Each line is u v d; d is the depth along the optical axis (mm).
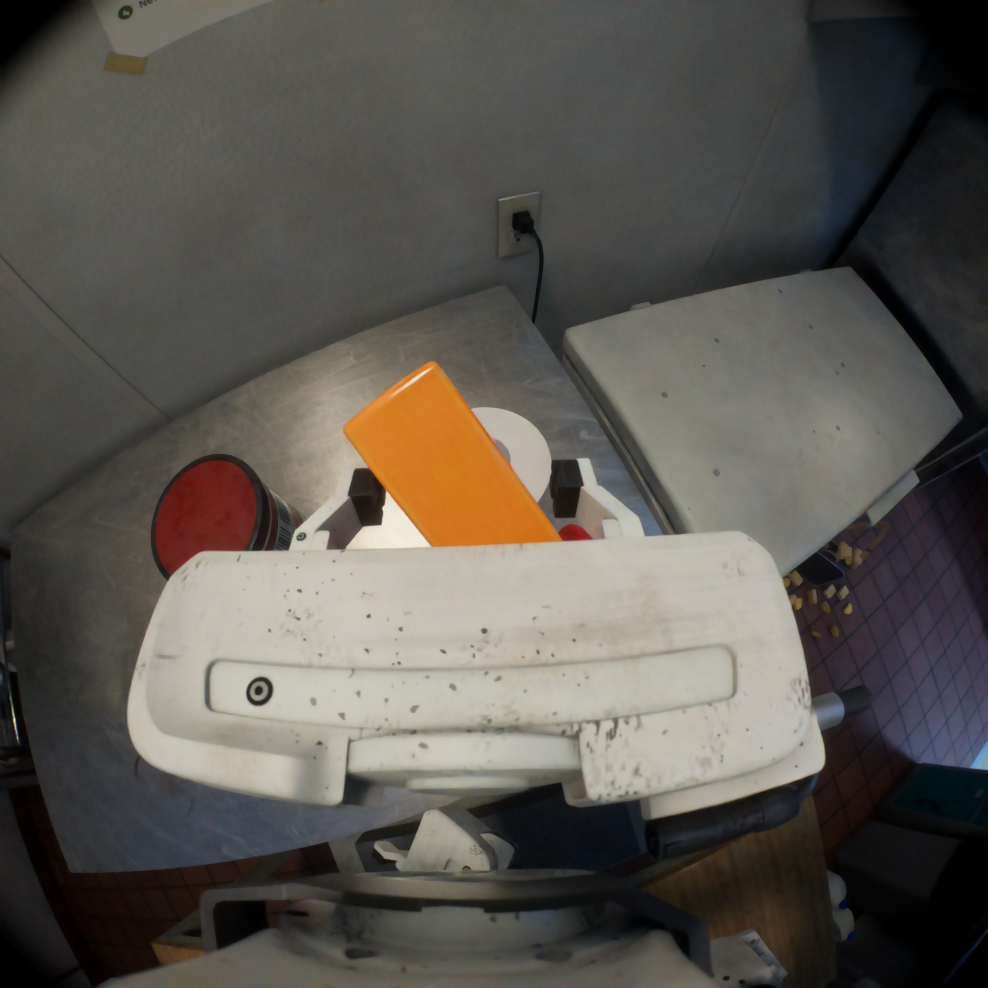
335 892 54
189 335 495
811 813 388
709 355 707
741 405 670
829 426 660
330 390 619
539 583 114
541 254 562
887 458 640
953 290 623
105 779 402
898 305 818
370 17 237
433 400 139
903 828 840
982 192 399
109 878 919
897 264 756
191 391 585
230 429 599
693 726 85
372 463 141
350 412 604
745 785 84
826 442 648
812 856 363
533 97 388
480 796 1050
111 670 464
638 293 869
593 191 567
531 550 122
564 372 627
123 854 360
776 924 328
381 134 375
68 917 757
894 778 1078
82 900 835
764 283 793
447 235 559
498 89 365
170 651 95
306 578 116
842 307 786
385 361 636
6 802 853
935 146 445
